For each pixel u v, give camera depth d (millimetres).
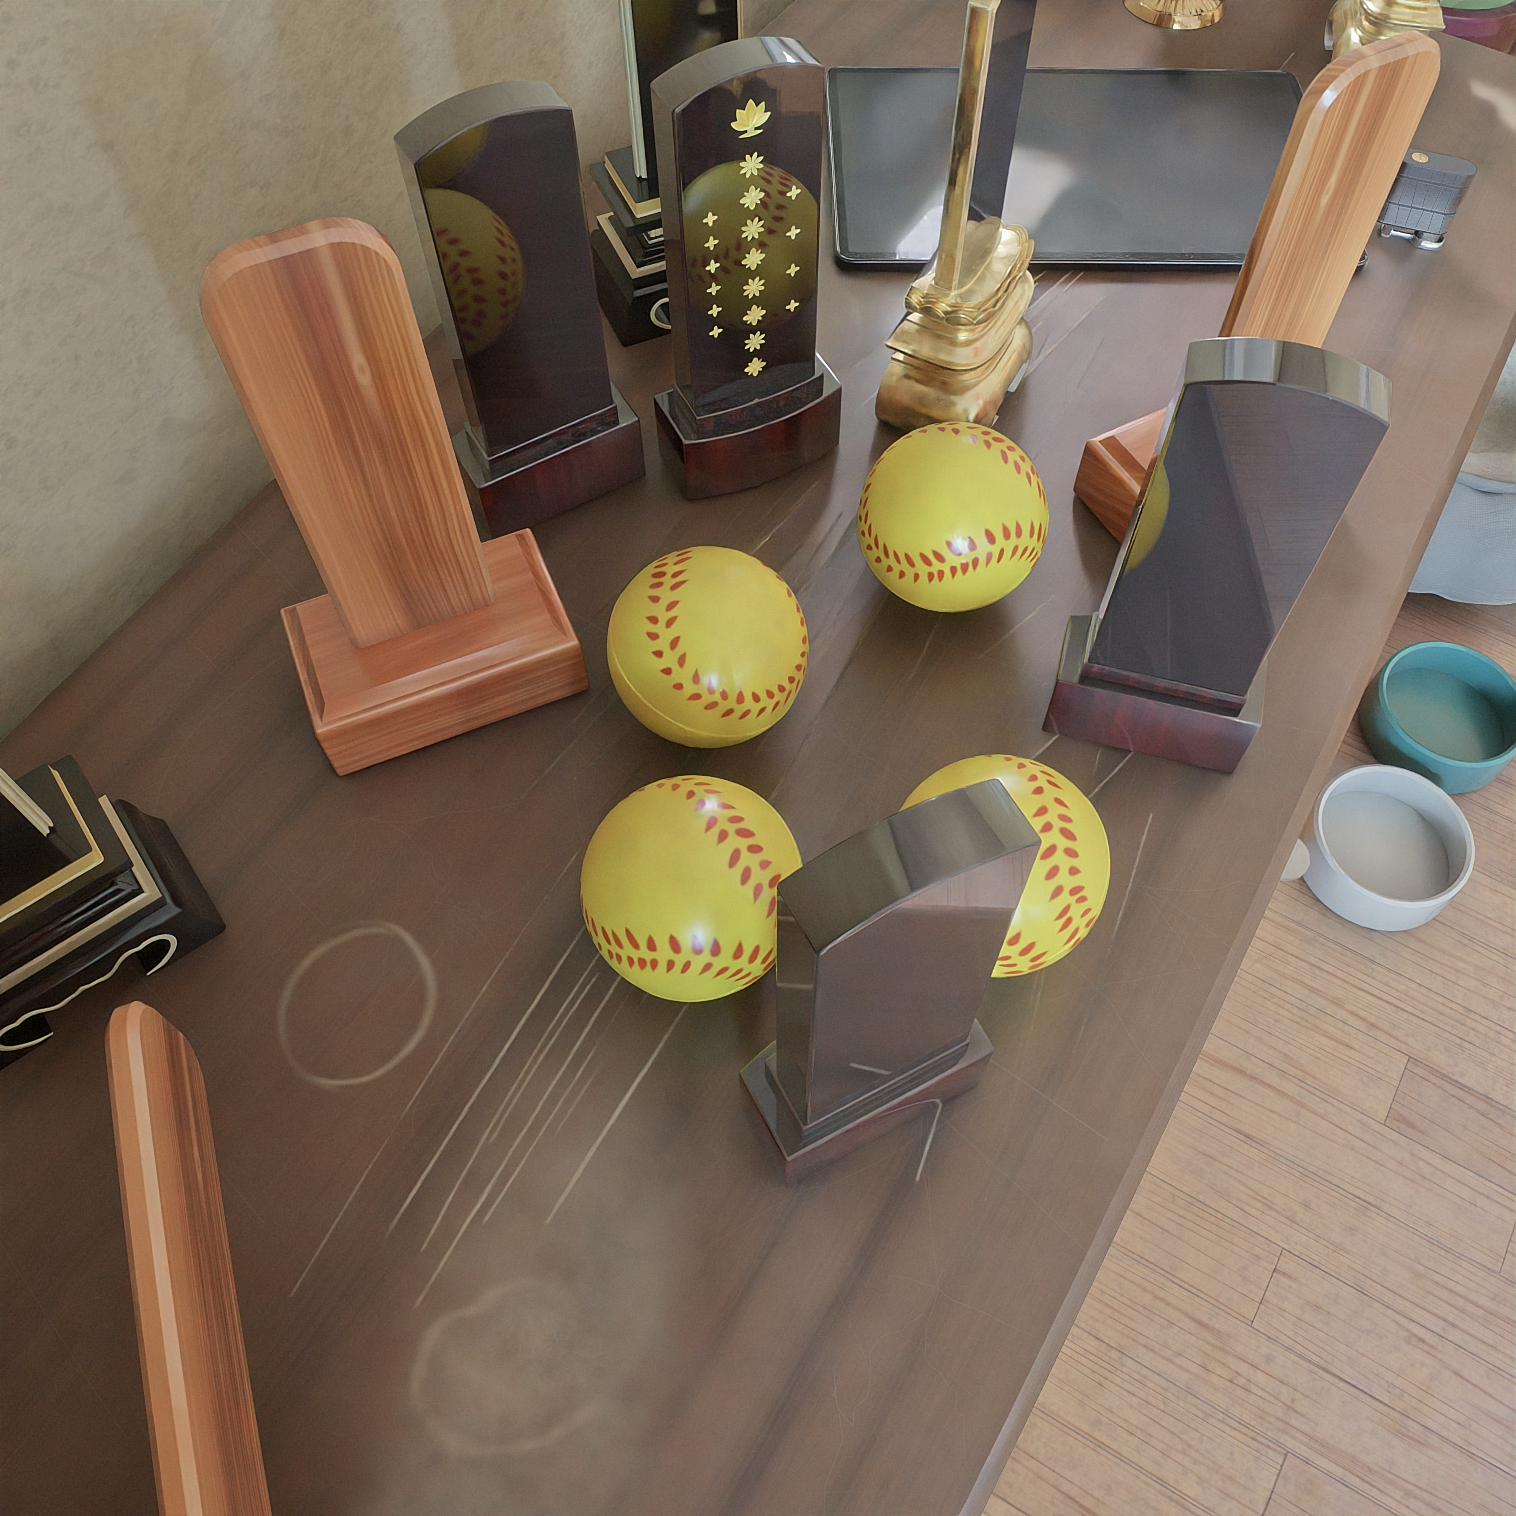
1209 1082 912
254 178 536
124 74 462
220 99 503
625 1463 371
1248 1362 819
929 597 490
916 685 507
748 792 418
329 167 569
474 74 620
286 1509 364
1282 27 741
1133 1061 431
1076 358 599
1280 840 472
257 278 339
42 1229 404
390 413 393
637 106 531
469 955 451
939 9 750
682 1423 376
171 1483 300
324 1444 373
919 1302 393
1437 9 663
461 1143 418
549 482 533
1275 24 743
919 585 486
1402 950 961
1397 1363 816
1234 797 481
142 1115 348
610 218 597
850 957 277
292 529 550
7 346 473
